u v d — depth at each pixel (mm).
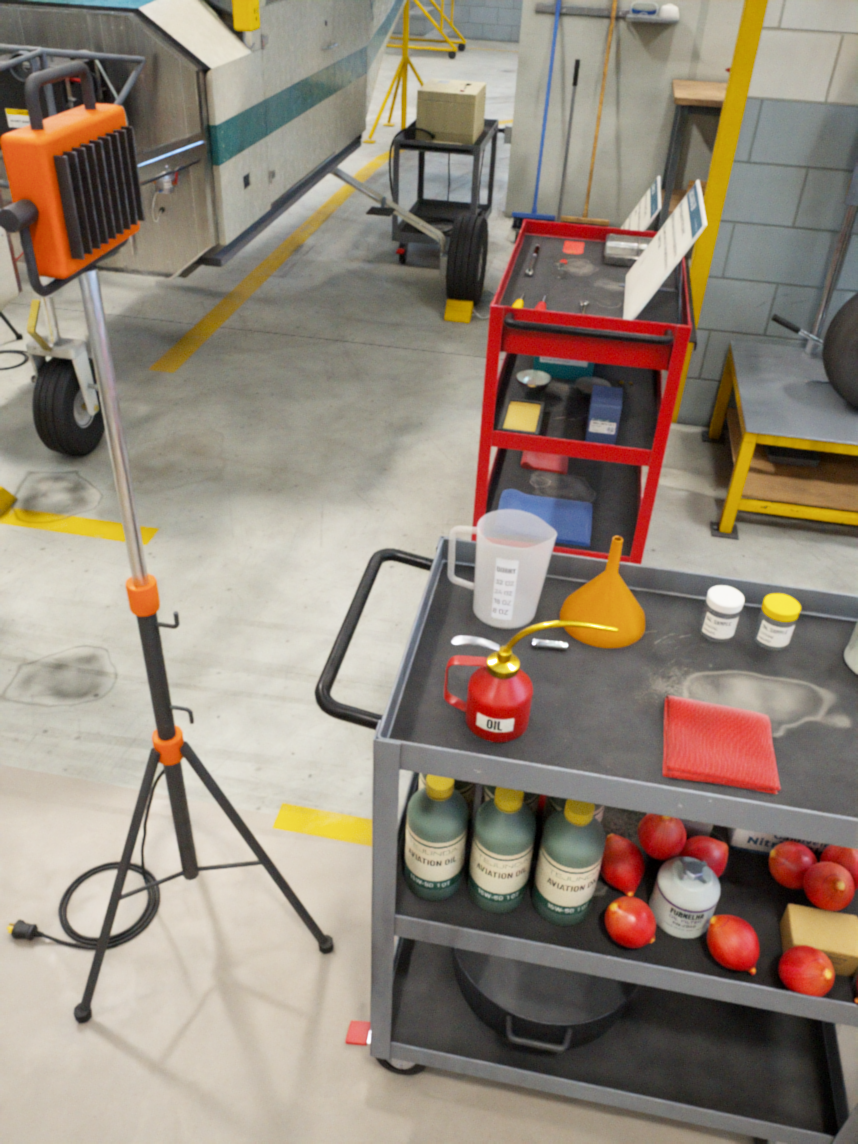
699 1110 1519
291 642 2690
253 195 3365
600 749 1226
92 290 1168
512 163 6052
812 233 3388
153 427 3697
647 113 5742
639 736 1248
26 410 3770
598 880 1489
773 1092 1588
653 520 3290
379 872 1315
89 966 1873
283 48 3449
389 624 2772
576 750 1223
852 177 3098
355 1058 1747
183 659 2614
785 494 3189
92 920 1955
